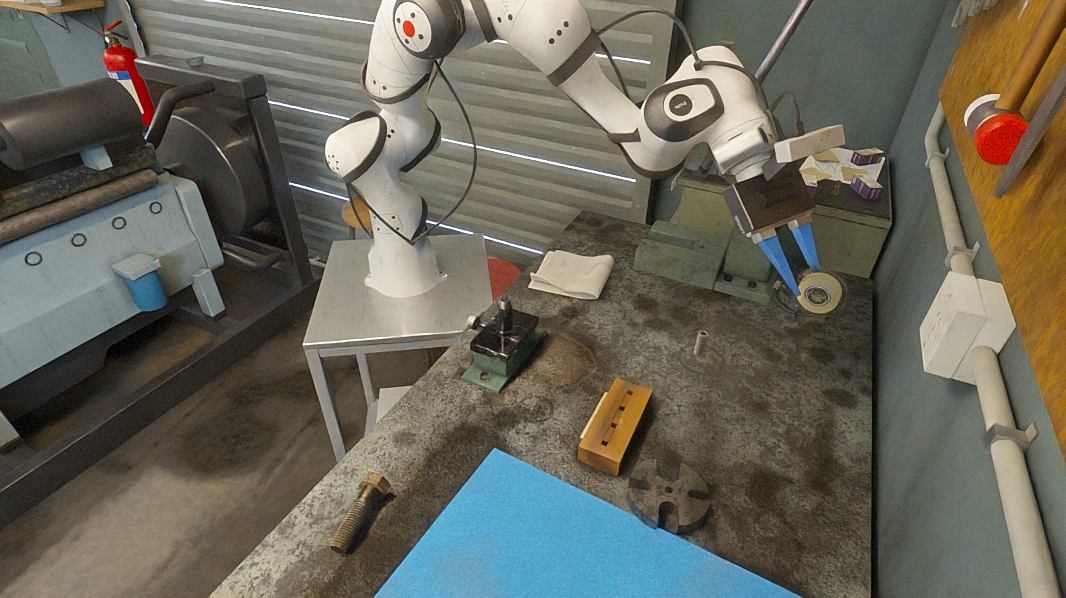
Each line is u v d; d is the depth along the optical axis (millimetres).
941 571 521
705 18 1614
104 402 2020
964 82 805
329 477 751
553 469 774
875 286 1213
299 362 2224
